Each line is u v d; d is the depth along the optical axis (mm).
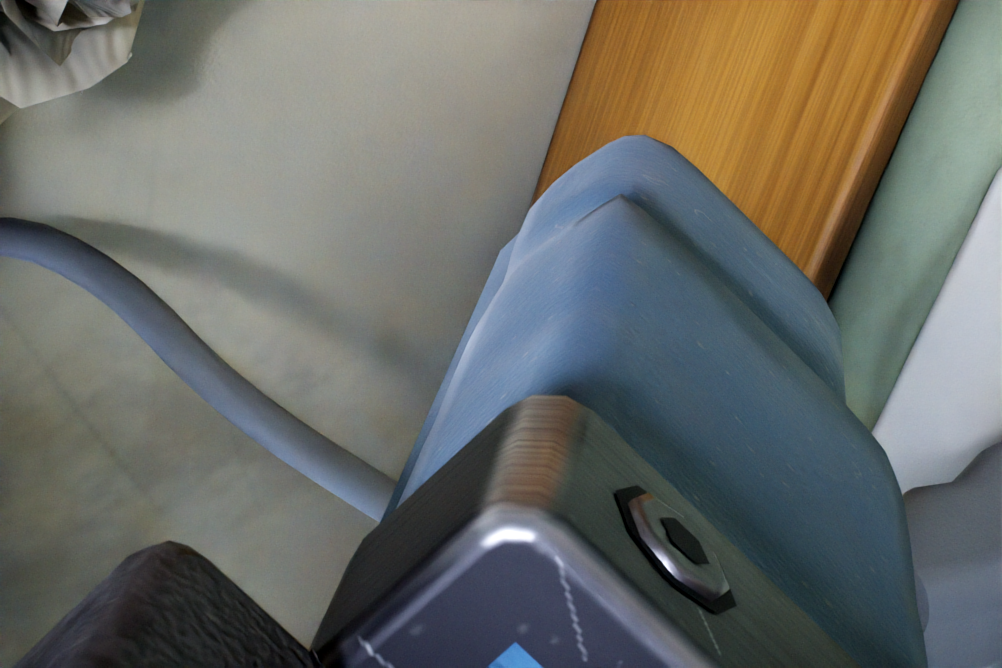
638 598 63
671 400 83
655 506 68
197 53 349
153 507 419
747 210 362
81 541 414
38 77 294
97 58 303
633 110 383
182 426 407
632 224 99
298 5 354
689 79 369
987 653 305
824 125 343
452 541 63
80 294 371
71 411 389
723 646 65
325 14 358
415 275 413
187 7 342
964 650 301
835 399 105
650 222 103
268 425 296
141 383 394
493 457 67
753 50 354
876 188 344
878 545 91
